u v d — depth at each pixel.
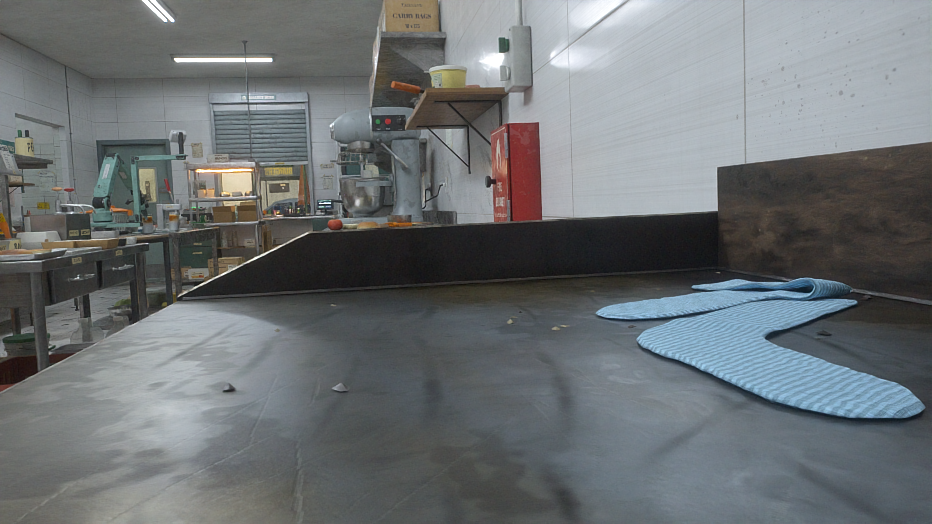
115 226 4.242
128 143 9.833
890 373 0.334
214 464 0.248
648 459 0.237
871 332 0.432
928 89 0.535
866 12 0.595
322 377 0.371
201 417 0.307
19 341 3.281
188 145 9.975
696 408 0.291
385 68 3.790
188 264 9.717
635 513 0.197
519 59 1.687
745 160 0.791
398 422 0.288
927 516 0.188
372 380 0.361
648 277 0.777
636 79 1.081
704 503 0.201
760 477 0.218
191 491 0.225
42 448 0.273
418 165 3.515
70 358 0.449
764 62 0.745
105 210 4.247
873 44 0.589
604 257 0.810
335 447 0.261
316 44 8.214
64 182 8.769
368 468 0.239
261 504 0.213
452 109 2.231
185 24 7.135
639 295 0.636
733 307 0.524
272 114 10.109
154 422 0.302
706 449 0.244
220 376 0.383
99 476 0.241
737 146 0.806
